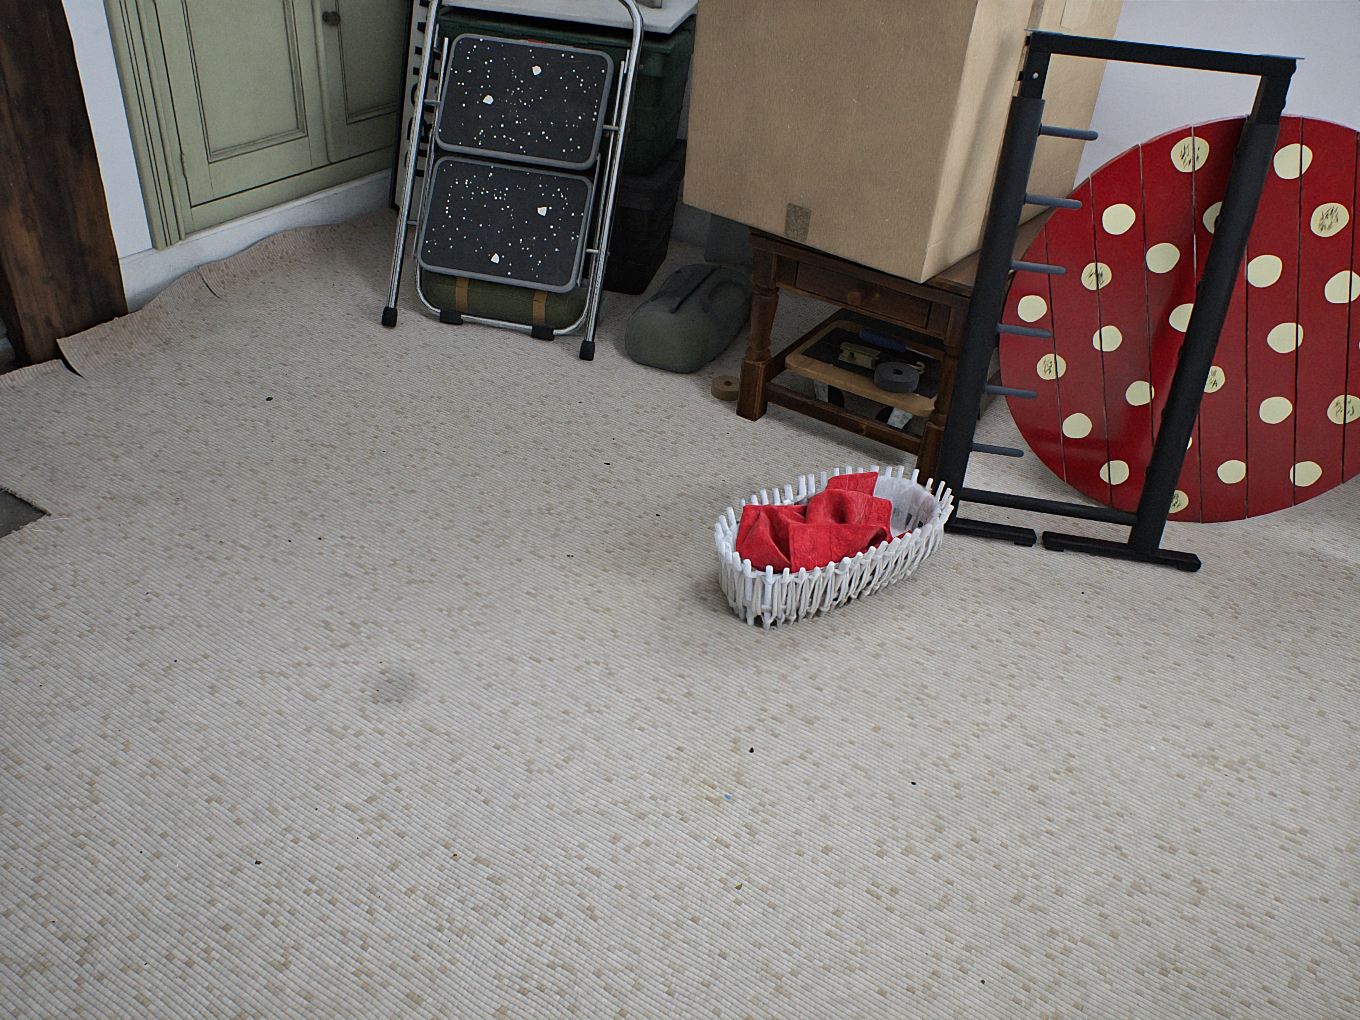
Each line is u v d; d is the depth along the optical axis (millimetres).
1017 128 1853
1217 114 2370
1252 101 2326
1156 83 2405
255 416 2300
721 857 1497
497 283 2667
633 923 1408
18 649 1721
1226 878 1528
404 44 2936
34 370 2349
